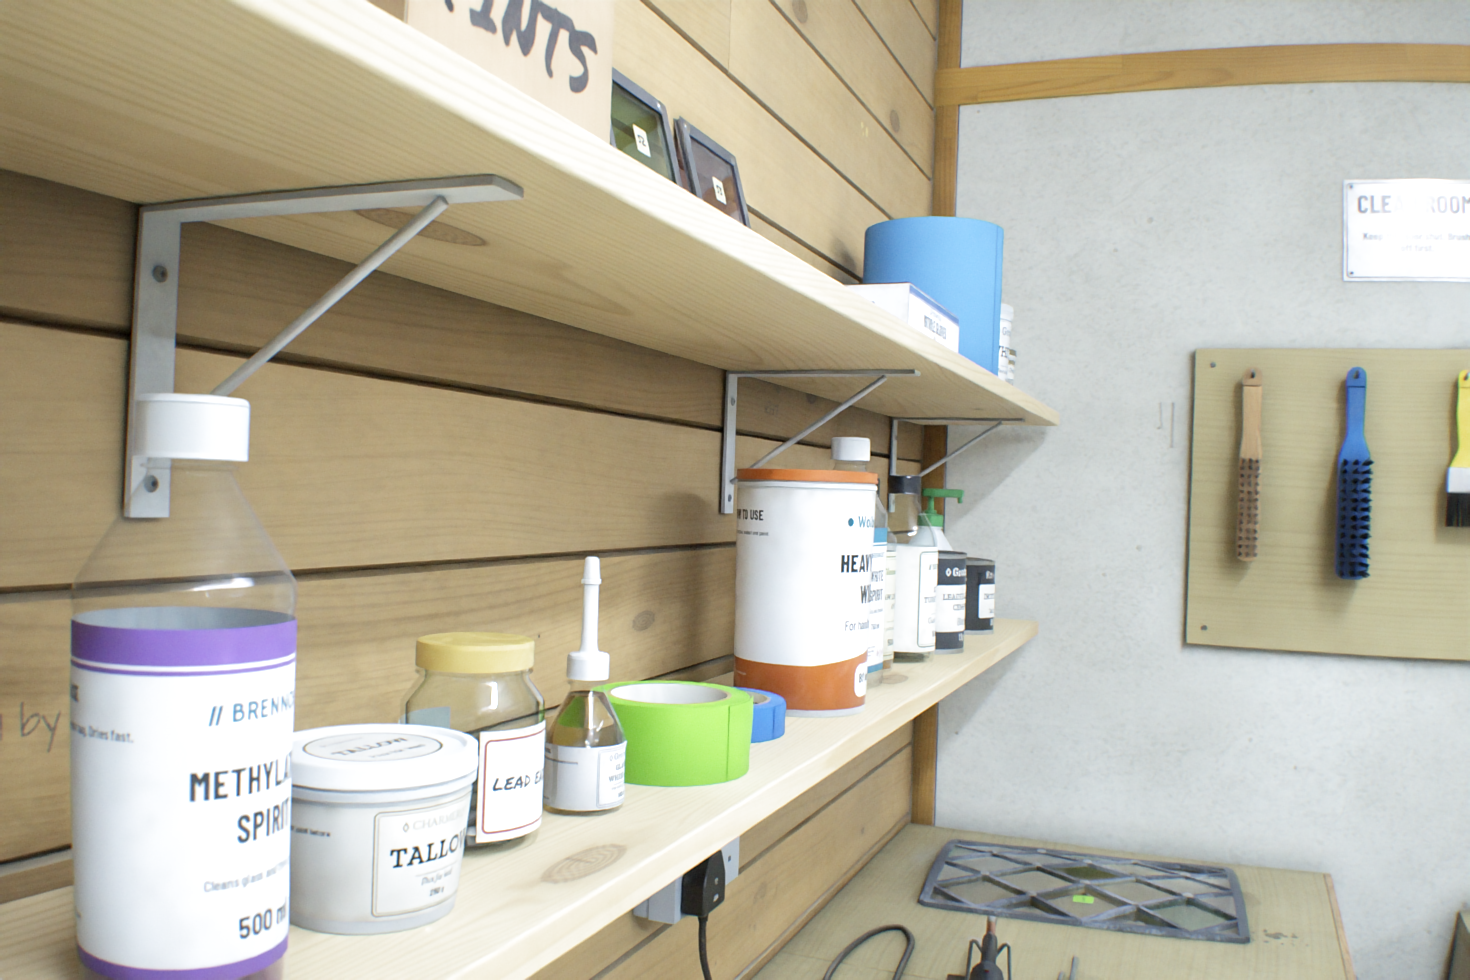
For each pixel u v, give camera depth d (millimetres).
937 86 1985
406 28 370
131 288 542
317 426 660
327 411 667
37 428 499
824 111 1458
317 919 481
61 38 325
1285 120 1789
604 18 553
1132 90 1871
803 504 985
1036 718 1912
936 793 1969
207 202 525
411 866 486
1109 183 1885
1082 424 1894
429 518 755
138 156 457
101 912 385
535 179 477
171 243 555
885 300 1158
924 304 1209
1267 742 1786
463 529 789
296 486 646
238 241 602
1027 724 1917
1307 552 1754
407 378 739
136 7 305
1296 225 1783
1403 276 1723
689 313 819
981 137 1961
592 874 570
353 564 691
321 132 422
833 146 1495
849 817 1655
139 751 382
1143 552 1857
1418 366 1701
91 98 382
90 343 523
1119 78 1878
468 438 791
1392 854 1714
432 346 753
